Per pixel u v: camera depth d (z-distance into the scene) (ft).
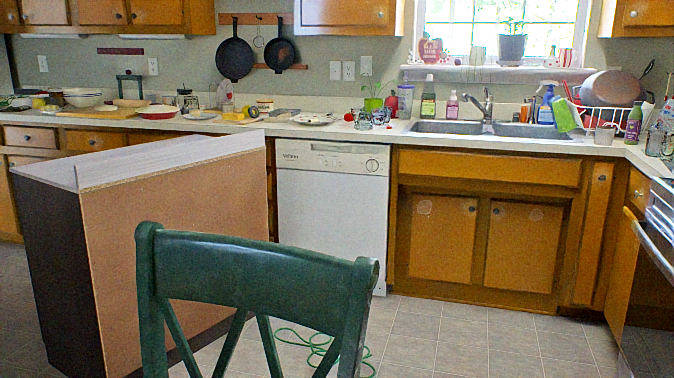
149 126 9.001
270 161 8.681
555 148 7.335
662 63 8.528
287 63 10.088
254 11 10.094
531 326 8.151
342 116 9.802
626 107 7.683
